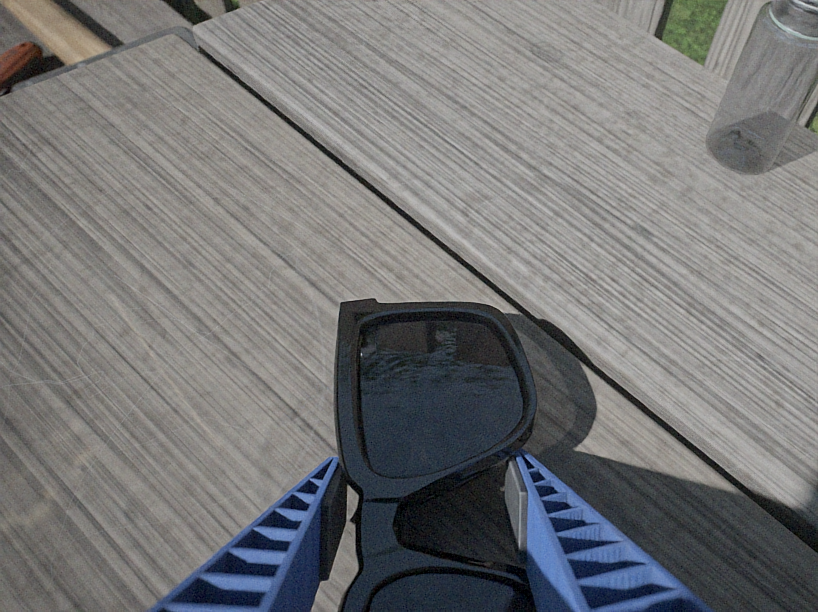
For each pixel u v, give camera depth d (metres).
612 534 0.134
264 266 0.233
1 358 0.198
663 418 0.231
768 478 0.216
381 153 0.276
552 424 0.215
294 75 0.297
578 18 0.364
